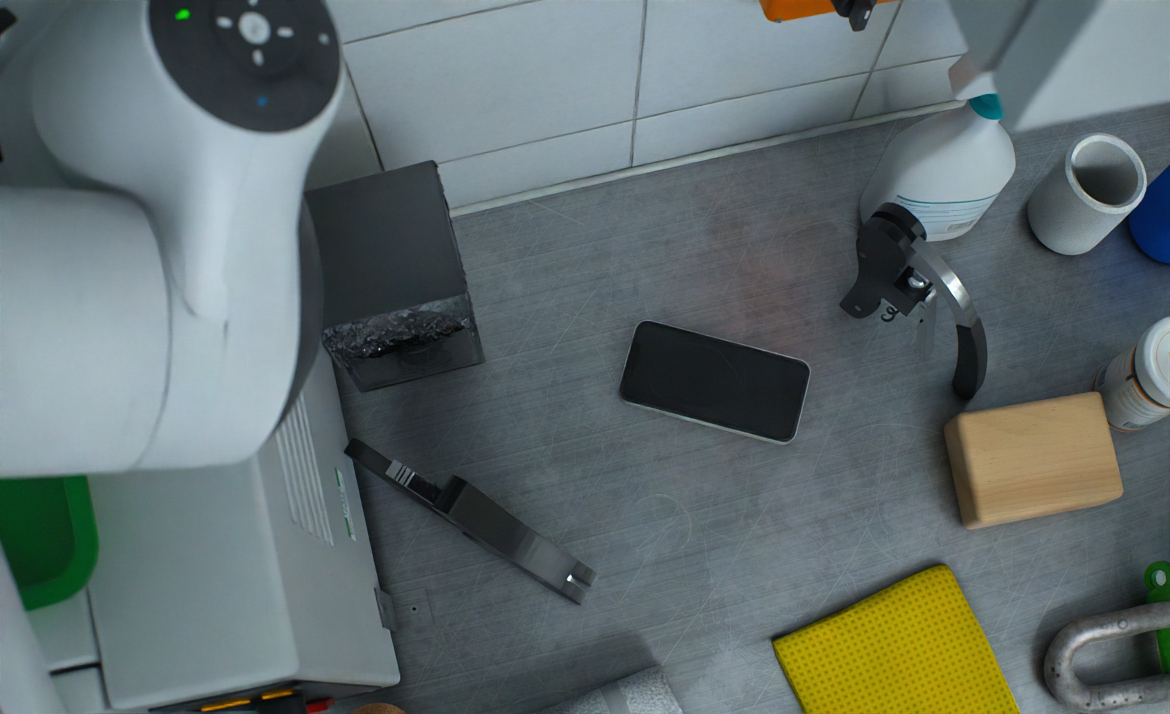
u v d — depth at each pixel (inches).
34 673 11.62
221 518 22.33
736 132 39.64
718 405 37.65
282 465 25.00
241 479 22.55
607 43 32.08
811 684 35.01
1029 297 39.08
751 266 39.34
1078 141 36.36
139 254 14.07
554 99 34.42
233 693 22.51
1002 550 36.64
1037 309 38.95
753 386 37.79
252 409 15.25
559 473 37.36
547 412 37.92
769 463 37.46
